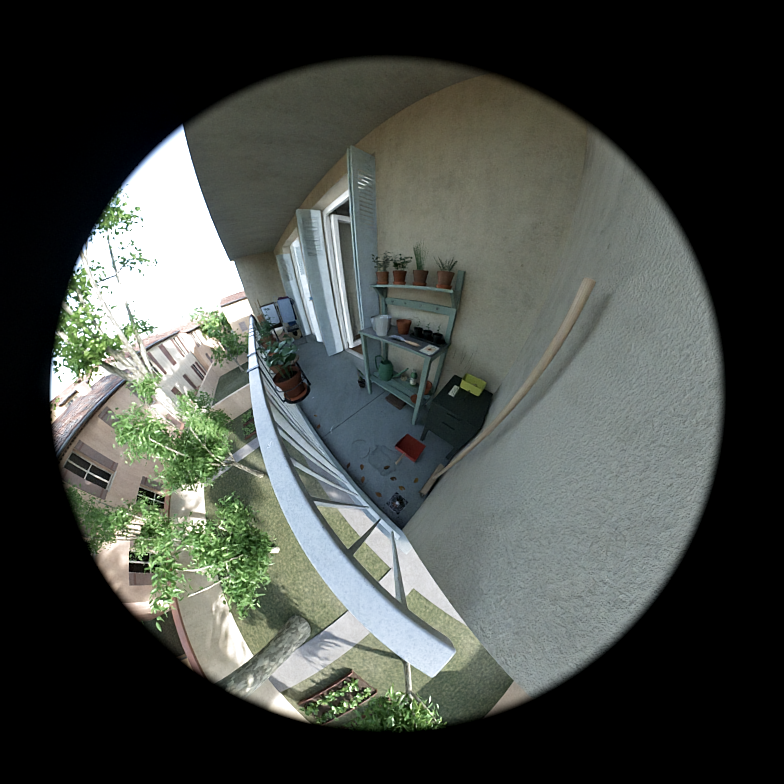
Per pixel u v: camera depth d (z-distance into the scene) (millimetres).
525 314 539
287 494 146
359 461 1111
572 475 83
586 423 93
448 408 812
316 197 791
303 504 140
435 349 859
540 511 96
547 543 61
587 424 91
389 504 866
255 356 468
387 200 569
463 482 445
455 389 937
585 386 113
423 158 277
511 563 77
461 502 336
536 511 102
